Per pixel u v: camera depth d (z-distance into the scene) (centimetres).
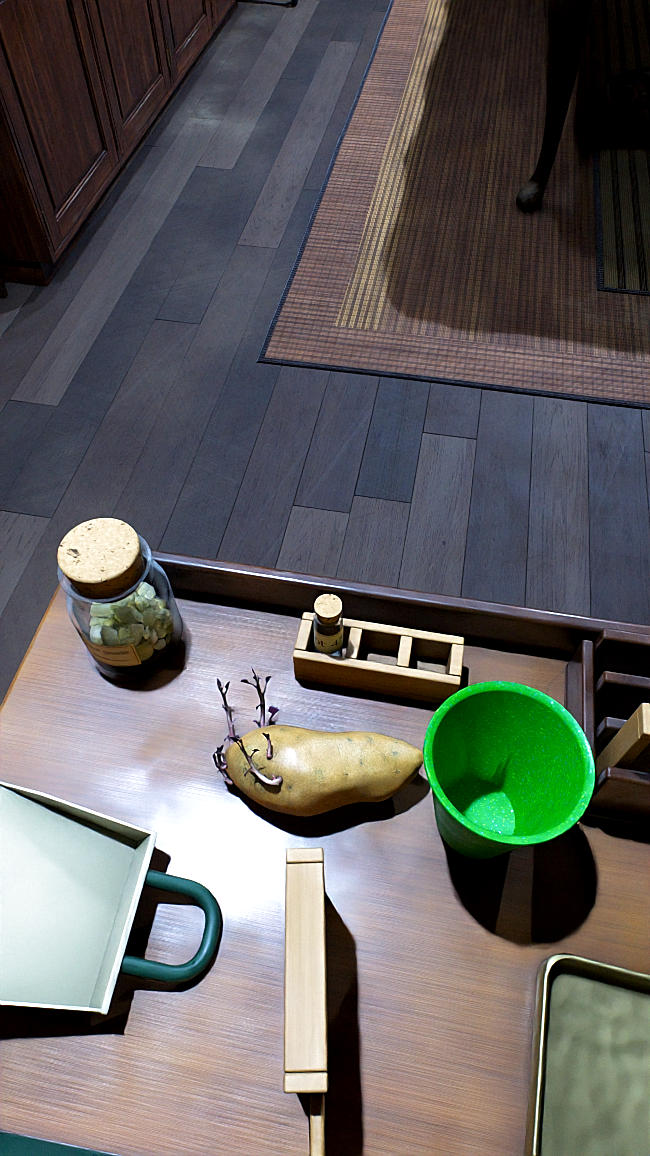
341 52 292.6
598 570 147.9
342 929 41.7
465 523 155.2
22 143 175.1
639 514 156.1
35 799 42.5
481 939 41.3
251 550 151.7
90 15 196.0
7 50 165.1
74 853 42.2
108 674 51.1
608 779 40.4
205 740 48.2
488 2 319.6
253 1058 38.2
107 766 47.3
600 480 161.7
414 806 45.6
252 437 170.4
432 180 234.4
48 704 49.8
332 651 48.2
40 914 40.1
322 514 157.0
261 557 150.6
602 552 150.5
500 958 40.7
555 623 48.7
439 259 209.5
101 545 44.3
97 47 202.0
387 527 154.8
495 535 153.2
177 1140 36.3
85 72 199.2
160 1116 36.9
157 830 44.9
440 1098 37.2
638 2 316.6
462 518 156.0
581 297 198.6
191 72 281.5
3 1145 36.0
